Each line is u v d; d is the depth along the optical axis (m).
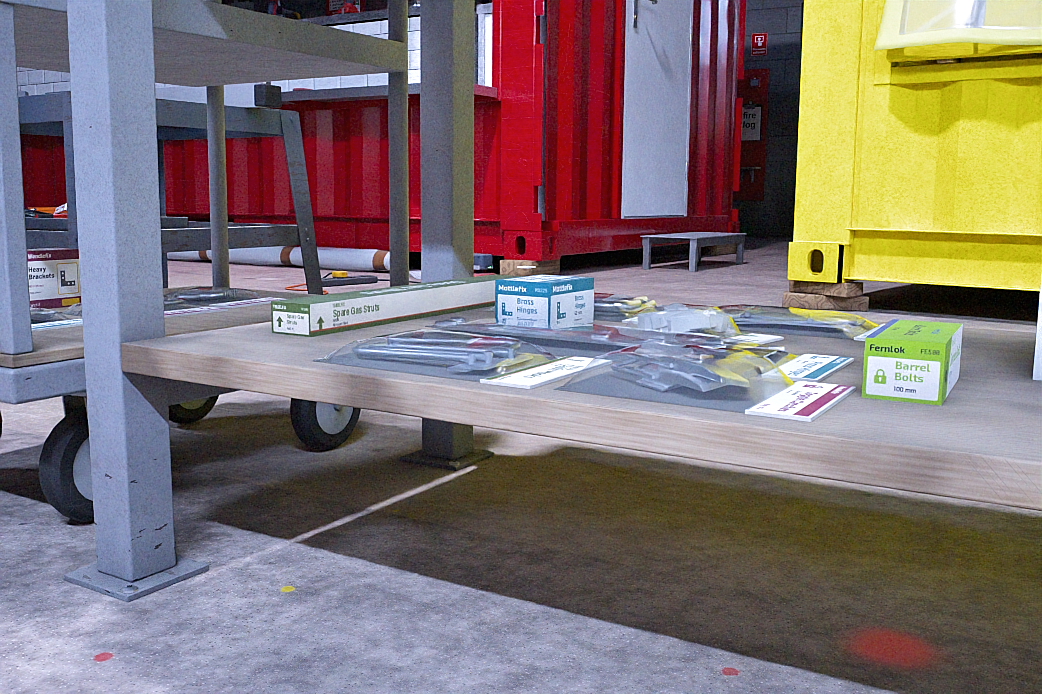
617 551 0.978
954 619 0.822
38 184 5.769
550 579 0.905
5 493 1.139
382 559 0.950
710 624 0.812
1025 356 0.809
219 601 0.847
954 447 0.509
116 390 0.844
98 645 0.760
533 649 0.764
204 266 4.675
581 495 1.160
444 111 1.221
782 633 0.795
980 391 0.659
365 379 0.697
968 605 0.851
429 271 1.263
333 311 0.901
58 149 5.611
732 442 0.562
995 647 0.770
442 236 1.246
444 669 0.730
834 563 0.949
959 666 0.739
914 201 2.916
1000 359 0.793
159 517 0.886
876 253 3.009
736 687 0.707
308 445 1.324
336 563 0.938
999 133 2.733
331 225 4.678
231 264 4.819
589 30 4.349
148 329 0.859
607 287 3.793
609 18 4.426
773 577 0.913
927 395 0.616
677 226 5.292
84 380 0.944
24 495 1.133
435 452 1.294
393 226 1.375
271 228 2.428
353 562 0.941
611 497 1.153
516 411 0.635
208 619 0.810
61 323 1.084
